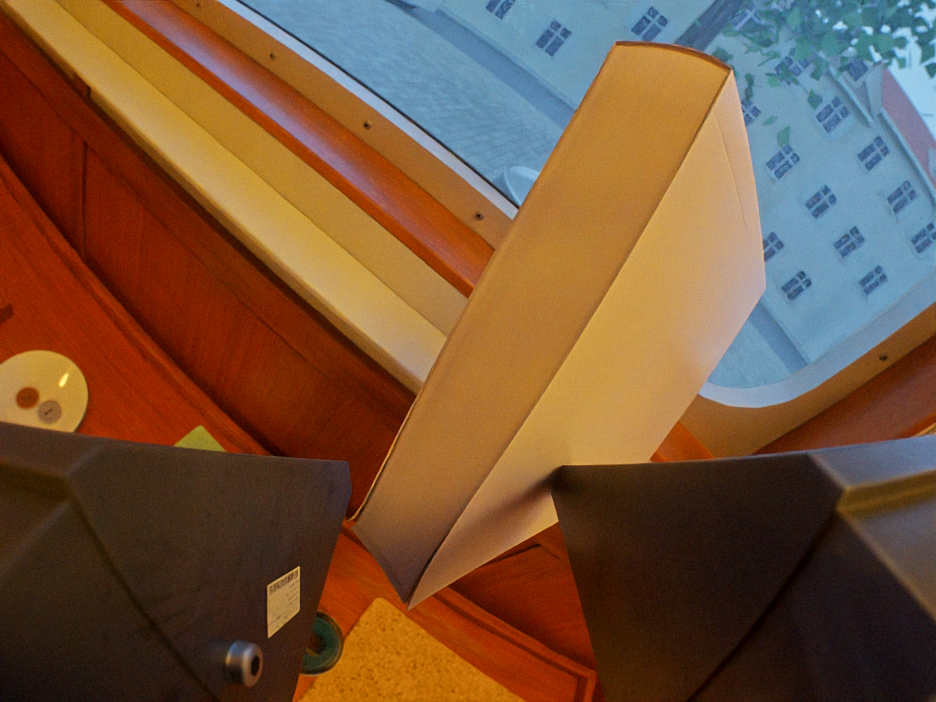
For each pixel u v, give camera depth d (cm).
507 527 11.0
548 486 11.2
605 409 10.4
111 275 39.7
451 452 8.4
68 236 40.1
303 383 35.0
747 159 7.6
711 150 6.2
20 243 35.4
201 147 23.7
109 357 37.0
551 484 11.3
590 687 43.1
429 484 8.8
